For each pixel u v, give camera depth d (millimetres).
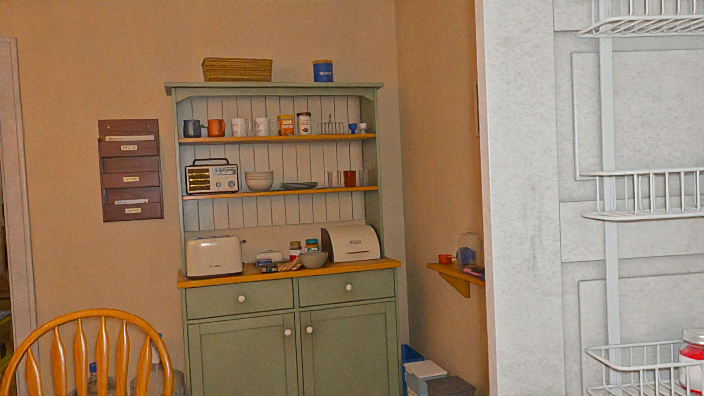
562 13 817
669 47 849
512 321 825
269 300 2775
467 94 2602
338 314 2878
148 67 3013
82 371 1826
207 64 2833
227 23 3123
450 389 2548
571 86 834
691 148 852
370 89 3067
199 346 2686
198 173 2879
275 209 3188
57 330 1826
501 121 813
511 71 812
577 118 830
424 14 2999
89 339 2966
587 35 814
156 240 3047
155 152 2970
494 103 810
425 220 3140
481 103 831
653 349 857
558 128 834
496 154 813
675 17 733
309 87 2963
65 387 1802
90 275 2959
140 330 3036
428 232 3111
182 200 3047
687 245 852
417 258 3281
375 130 3083
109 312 1869
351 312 2897
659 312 856
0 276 9191
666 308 857
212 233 3129
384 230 3418
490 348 848
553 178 824
